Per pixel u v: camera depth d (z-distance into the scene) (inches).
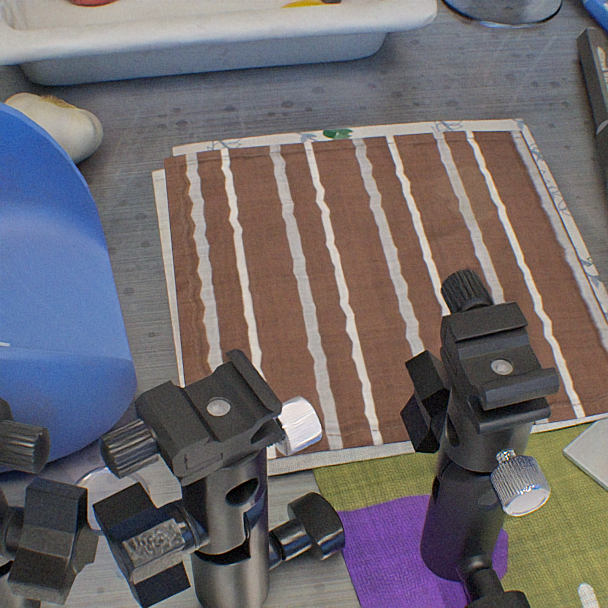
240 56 22.32
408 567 14.90
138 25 20.84
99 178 20.44
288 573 14.91
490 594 13.83
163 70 22.33
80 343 17.37
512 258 18.75
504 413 11.97
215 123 21.58
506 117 21.86
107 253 18.70
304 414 12.61
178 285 18.37
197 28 20.85
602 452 16.09
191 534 12.69
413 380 13.74
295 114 21.80
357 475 15.93
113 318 17.74
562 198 20.11
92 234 18.85
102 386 15.18
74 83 22.23
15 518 12.61
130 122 21.59
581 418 16.47
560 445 16.31
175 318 17.94
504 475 12.04
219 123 21.58
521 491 11.84
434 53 23.35
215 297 18.12
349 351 17.30
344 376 16.96
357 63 23.04
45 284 18.24
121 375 15.58
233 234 19.07
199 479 11.96
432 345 17.41
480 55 23.35
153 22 20.91
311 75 22.72
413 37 23.76
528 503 12.08
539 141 21.36
